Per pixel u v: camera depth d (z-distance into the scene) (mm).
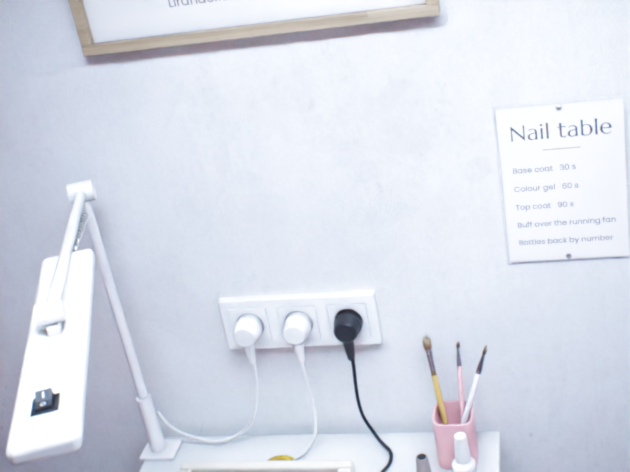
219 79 1164
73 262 965
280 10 1103
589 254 1177
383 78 1127
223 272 1288
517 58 1088
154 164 1232
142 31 1145
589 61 1076
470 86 1113
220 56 1150
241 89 1165
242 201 1234
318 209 1220
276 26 1102
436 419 1256
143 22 1139
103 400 1427
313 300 1269
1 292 1369
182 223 1265
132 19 1140
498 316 1244
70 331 833
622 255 1170
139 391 1333
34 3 1162
